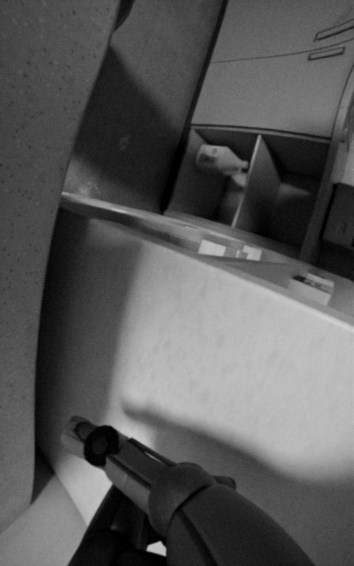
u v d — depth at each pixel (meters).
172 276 0.120
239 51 1.092
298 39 0.916
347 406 0.072
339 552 0.074
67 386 0.183
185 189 1.461
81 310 0.167
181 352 0.117
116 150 1.136
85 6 0.092
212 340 0.107
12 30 0.078
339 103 0.835
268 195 1.428
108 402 0.152
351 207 0.994
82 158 1.021
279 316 0.090
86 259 0.163
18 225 0.114
